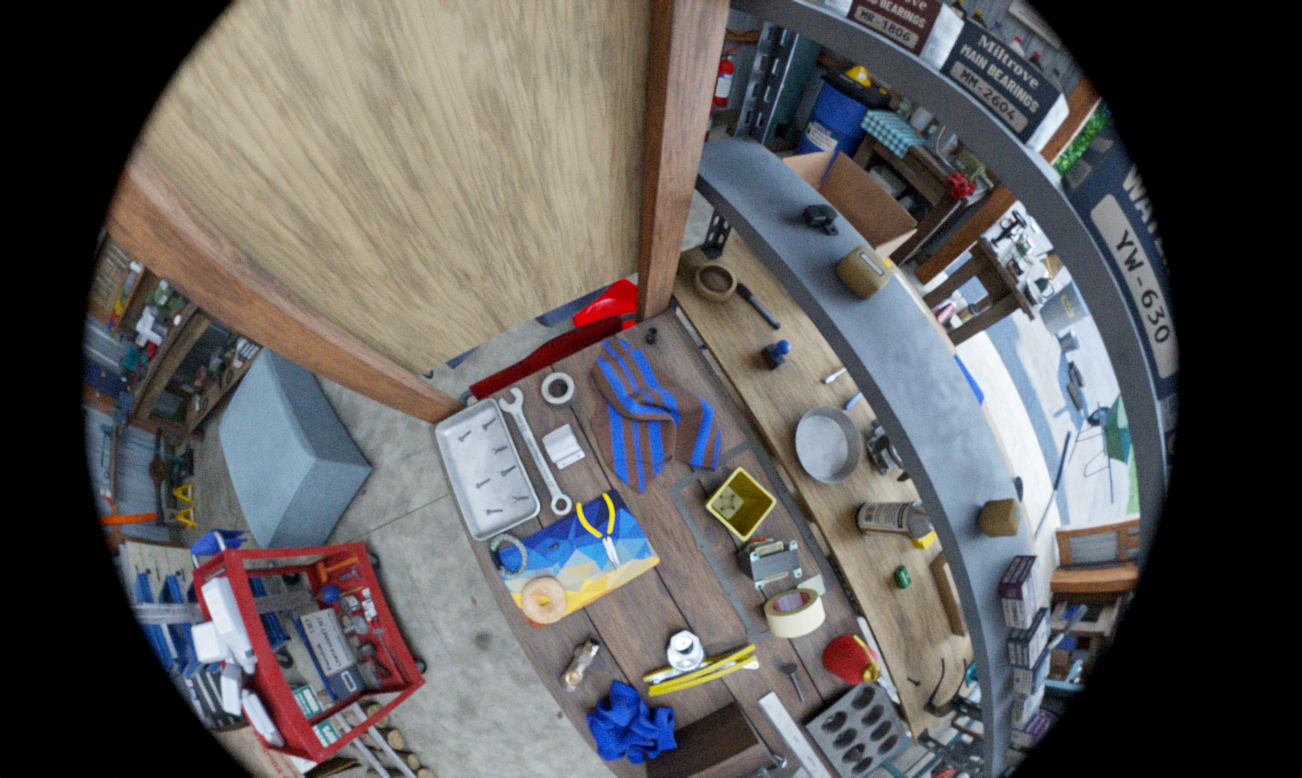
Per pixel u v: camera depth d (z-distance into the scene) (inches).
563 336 31.74
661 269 21.30
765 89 14.36
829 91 54.83
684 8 6.55
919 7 3.09
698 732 14.53
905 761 26.05
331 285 10.68
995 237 34.97
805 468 20.29
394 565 47.62
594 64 8.73
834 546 19.78
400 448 55.62
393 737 30.76
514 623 18.67
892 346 12.34
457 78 7.06
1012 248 35.46
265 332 8.57
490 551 19.67
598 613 19.15
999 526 7.92
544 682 17.09
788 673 16.42
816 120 64.03
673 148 12.51
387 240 10.86
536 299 19.89
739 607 19.14
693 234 74.14
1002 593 7.64
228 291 6.11
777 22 6.56
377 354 15.57
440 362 20.07
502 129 9.61
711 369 25.41
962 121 4.05
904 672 15.13
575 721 15.92
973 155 37.46
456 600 46.28
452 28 5.43
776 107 73.69
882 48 4.55
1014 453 53.90
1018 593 6.60
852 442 21.48
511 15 5.89
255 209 5.84
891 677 15.34
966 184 37.93
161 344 25.47
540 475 22.46
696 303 26.64
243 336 46.58
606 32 7.65
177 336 28.76
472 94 7.84
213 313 6.02
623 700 15.88
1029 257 33.68
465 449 22.42
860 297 13.01
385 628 37.17
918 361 12.11
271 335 8.90
